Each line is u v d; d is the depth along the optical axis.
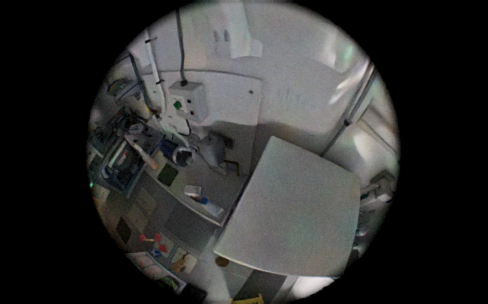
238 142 0.618
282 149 0.414
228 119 0.520
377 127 0.195
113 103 1.218
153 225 1.269
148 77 0.485
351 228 0.243
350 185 0.335
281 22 0.158
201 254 1.153
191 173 0.894
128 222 1.168
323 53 0.181
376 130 0.202
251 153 0.644
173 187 0.821
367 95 0.182
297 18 0.129
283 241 0.256
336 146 0.380
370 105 0.191
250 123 0.484
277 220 0.290
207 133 0.681
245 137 0.564
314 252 0.224
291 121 0.412
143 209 1.374
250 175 0.906
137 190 1.530
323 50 0.174
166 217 1.385
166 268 0.904
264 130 0.508
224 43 0.219
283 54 0.242
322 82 0.250
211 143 0.541
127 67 0.457
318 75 0.241
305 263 0.207
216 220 0.721
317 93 0.285
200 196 0.805
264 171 0.369
